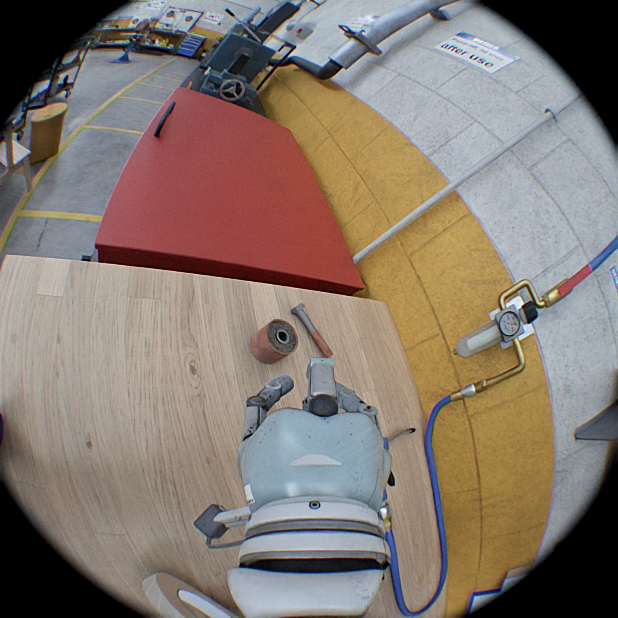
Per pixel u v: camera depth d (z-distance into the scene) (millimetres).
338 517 60
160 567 88
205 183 391
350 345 423
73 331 162
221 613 59
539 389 284
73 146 921
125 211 262
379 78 595
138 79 1791
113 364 183
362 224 665
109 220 240
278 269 407
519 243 342
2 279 97
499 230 377
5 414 59
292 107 1021
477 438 371
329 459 87
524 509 202
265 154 596
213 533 96
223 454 212
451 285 467
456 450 401
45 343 133
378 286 616
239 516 100
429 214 509
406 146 547
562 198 238
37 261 144
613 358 134
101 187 1060
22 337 110
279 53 1366
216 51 858
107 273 213
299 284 475
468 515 314
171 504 148
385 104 589
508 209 354
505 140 323
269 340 275
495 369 373
